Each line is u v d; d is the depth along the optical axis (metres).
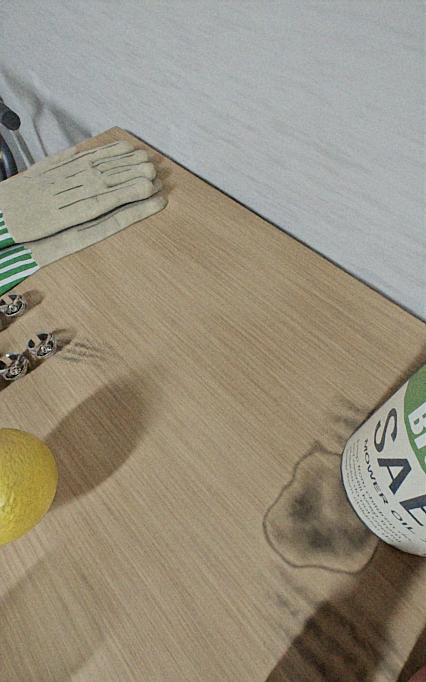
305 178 0.319
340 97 0.252
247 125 0.331
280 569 0.217
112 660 0.199
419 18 0.197
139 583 0.216
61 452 0.258
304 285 0.330
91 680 0.196
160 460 0.253
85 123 0.584
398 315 0.309
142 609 0.210
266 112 0.306
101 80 0.468
